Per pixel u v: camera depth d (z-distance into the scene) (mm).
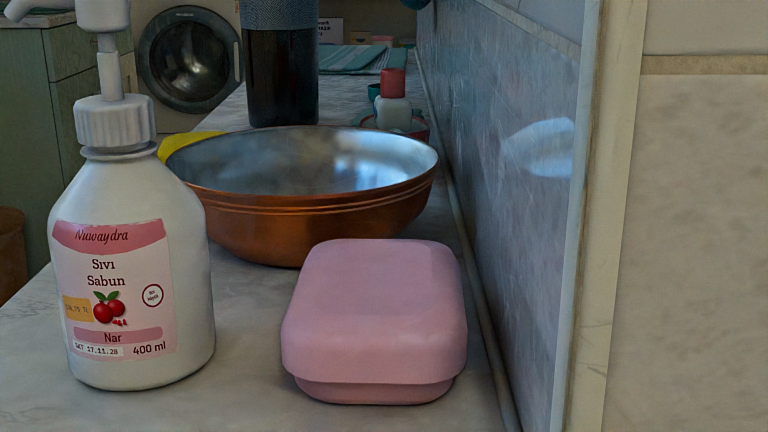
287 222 424
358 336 310
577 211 213
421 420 317
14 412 324
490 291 401
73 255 315
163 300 327
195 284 340
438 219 552
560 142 238
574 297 218
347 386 319
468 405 328
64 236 315
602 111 199
